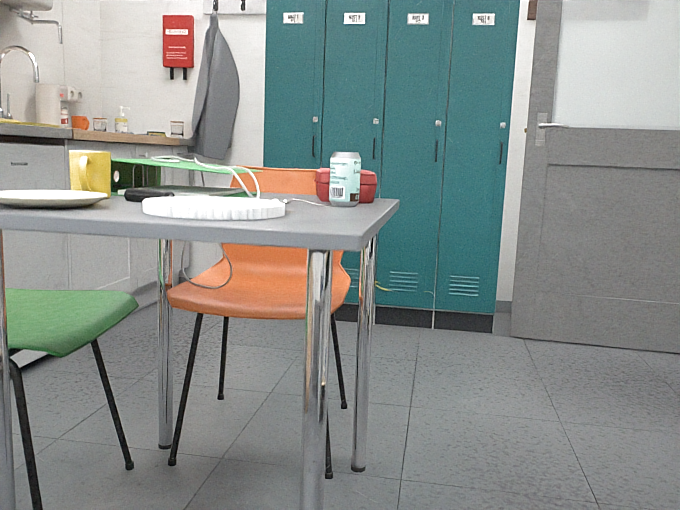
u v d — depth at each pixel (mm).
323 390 957
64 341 1243
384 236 3063
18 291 1579
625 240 2848
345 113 3002
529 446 1869
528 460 1781
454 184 2971
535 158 2872
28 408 1995
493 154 2921
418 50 2904
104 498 1501
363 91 2973
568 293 2941
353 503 1523
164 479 1599
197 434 1860
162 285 1681
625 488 1647
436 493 1584
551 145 2848
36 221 928
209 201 1170
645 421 2089
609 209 2845
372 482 1625
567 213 2889
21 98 3018
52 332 1299
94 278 2716
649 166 2767
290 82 3021
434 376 2441
